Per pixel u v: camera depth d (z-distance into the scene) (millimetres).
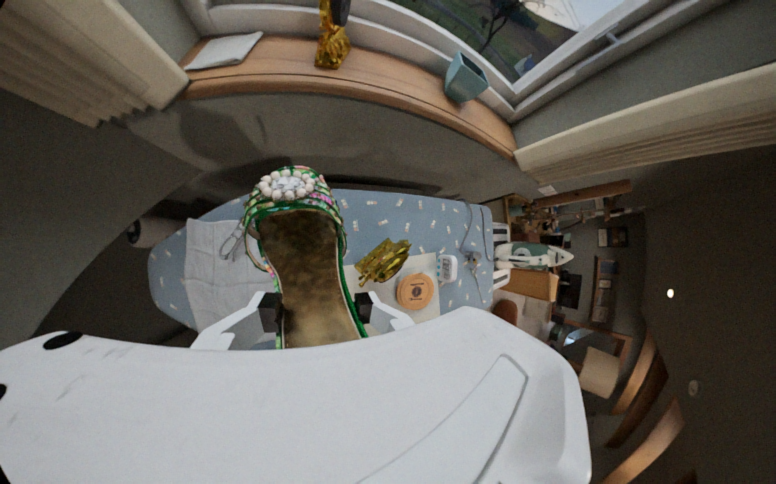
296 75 120
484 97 306
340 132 290
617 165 176
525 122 348
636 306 736
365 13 107
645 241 720
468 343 52
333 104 203
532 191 708
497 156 408
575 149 202
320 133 276
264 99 136
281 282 75
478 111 304
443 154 426
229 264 173
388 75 189
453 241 419
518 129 381
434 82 241
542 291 1081
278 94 140
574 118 204
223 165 245
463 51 194
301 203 87
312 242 114
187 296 110
